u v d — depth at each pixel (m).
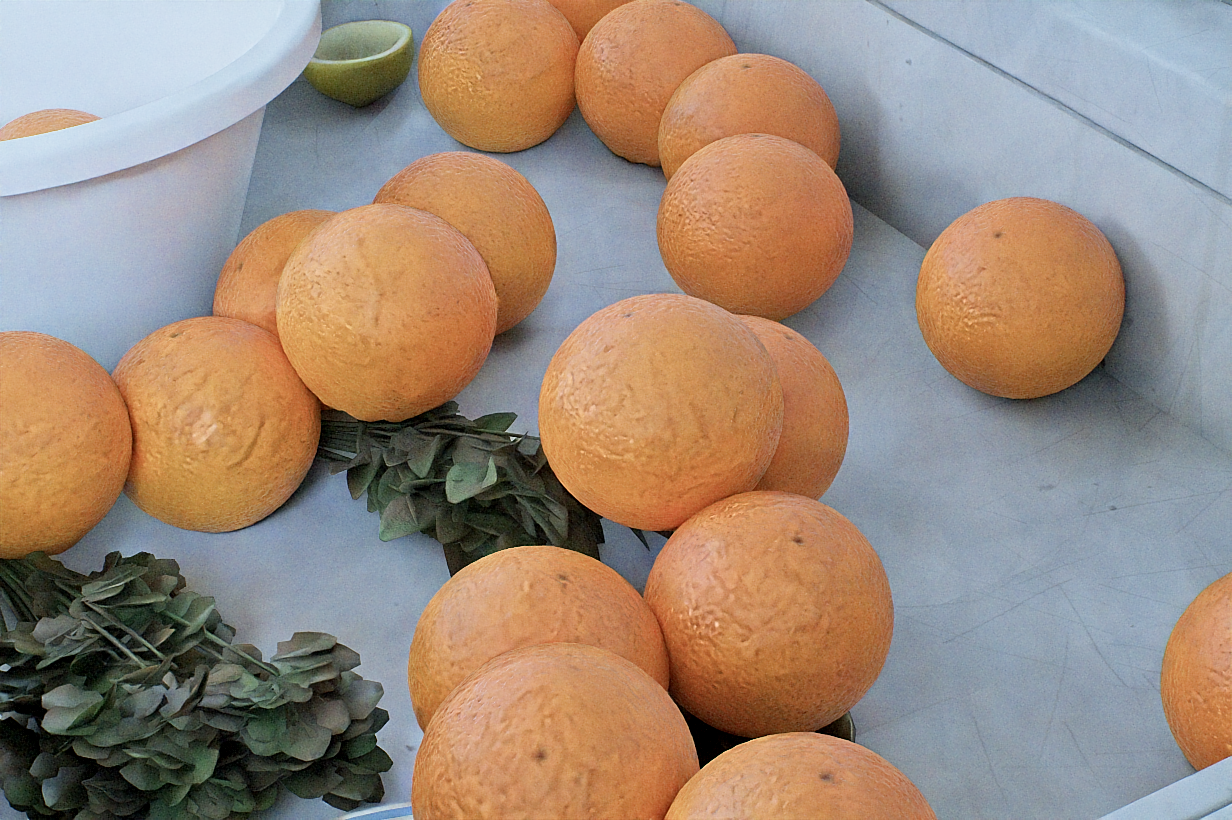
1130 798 0.671
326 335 0.747
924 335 0.844
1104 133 0.833
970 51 0.889
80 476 0.717
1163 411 0.848
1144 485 0.807
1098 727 0.698
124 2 0.967
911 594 0.756
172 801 0.631
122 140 0.772
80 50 0.978
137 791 0.646
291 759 0.650
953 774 0.681
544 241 0.874
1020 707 0.707
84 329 0.842
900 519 0.792
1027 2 0.849
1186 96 0.787
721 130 0.926
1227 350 0.806
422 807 0.585
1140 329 0.846
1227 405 0.815
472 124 1.010
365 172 1.026
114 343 0.857
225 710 0.645
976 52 0.886
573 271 0.945
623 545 0.782
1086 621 0.742
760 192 0.858
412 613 0.752
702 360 0.681
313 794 0.649
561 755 0.567
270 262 0.819
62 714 0.638
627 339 0.686
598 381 0.683
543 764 0.566
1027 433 0.837
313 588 0.765
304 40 0.842
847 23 0.958
